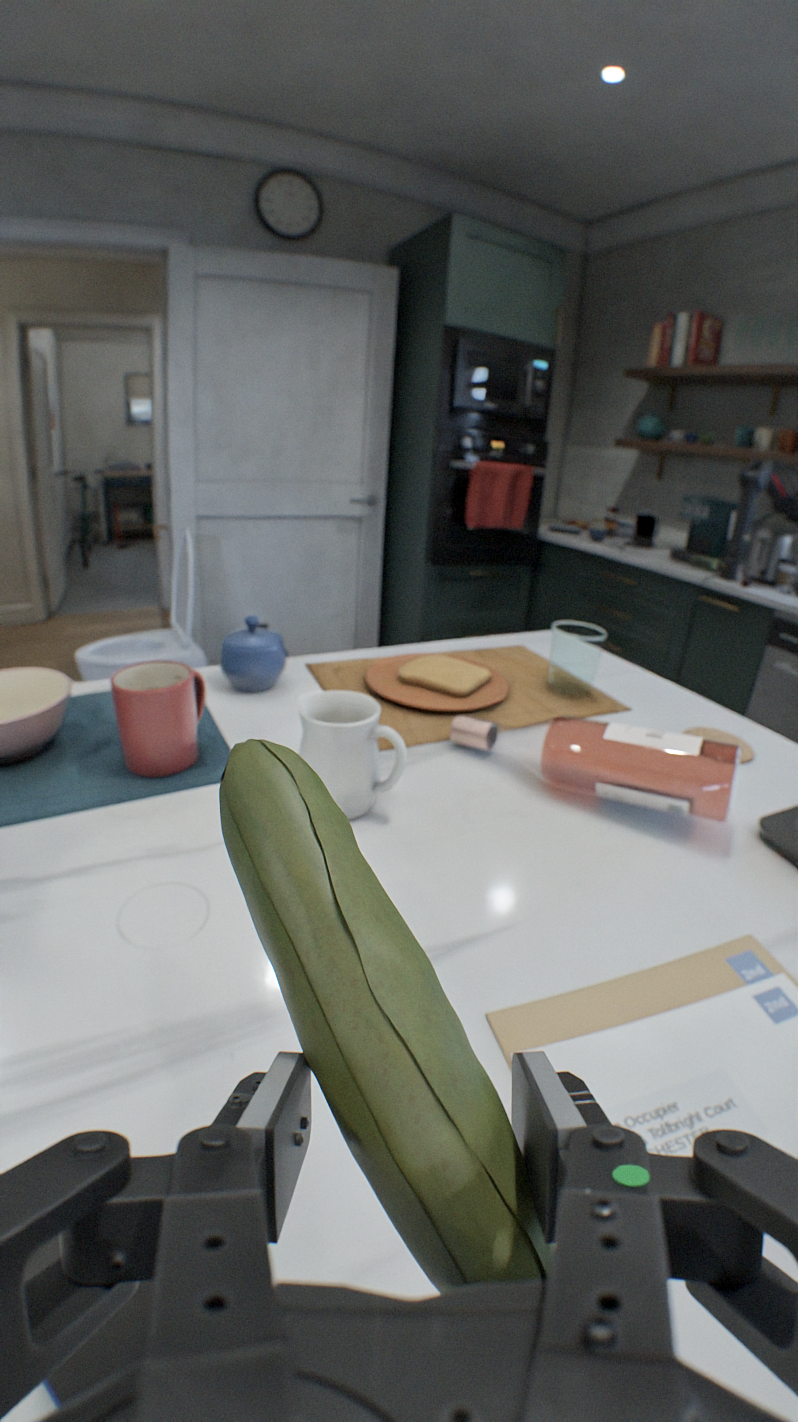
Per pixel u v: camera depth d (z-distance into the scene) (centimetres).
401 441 251.8
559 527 271.4
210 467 231.3
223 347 213.5
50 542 403.1
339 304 220.6
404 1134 9.3
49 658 317.3
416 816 51.9
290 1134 9.3
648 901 42.7
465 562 252.4
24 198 165.6
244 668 71.2
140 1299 16.8
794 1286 5.7
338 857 13.6
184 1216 5.2
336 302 219.9
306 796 14.8
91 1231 6.2
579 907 41.9
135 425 709.2
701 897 43.1
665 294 244.2
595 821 52.7
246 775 15.1
